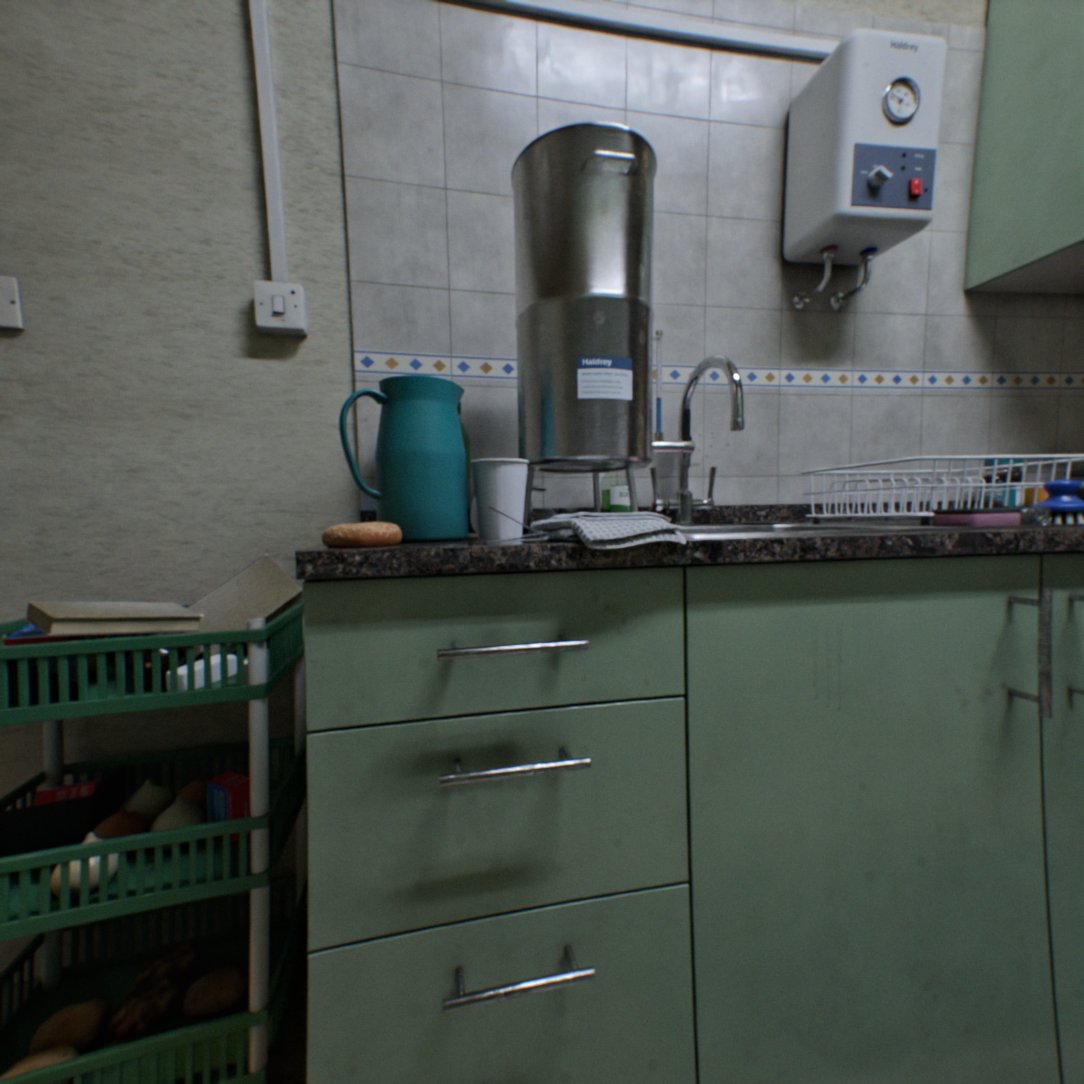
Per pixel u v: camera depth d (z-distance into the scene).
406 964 0.611
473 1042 0.631
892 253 1.368
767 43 1.257
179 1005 0.958
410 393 0.686
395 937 0.608
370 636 0.589
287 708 1.123
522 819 0.633
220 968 0.965
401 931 0.609
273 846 0.855
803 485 1.346
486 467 0.728
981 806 0.768
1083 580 0.788
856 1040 0.737
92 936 1.040
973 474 1.446
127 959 1.052
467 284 1.155
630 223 0.785
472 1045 0.631
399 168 1.119
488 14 1.145
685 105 1.241
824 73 1.172
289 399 1.100
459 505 0.716
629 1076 0.673
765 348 1.309
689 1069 0.689
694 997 0.692
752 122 1.277
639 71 1.216
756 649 0.689
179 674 0.822
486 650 0.572
